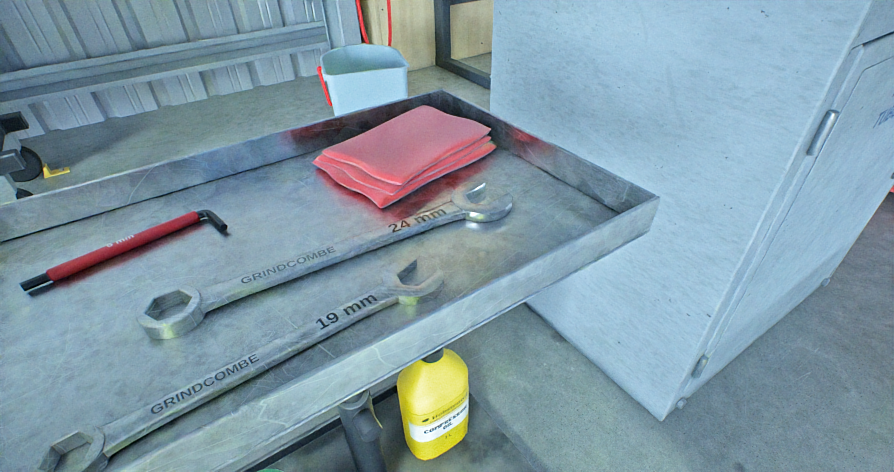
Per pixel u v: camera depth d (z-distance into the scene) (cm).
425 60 237.9
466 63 245.3
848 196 73.5
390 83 163.5
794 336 97.3
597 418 83.8
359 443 53.6
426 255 35.1
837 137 53.7
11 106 172.5
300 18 219.2
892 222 127.4
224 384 25.6
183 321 29.1
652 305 74.0
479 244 36.0
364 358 24.8
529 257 34.6
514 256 34.8
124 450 23.5
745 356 93.7
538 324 101.8
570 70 70.0
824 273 99.4
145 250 36.4
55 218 38.9
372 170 40.5
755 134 51.6
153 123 193.2
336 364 23.8
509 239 36.4
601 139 70.0
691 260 64.8
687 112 57.2
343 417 50.7
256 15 208.3
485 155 46.8
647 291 73.8
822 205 66.7
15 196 129.8
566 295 92.0
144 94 199.8
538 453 79.0
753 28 48.0
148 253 36.1
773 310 87.6
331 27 222.2
